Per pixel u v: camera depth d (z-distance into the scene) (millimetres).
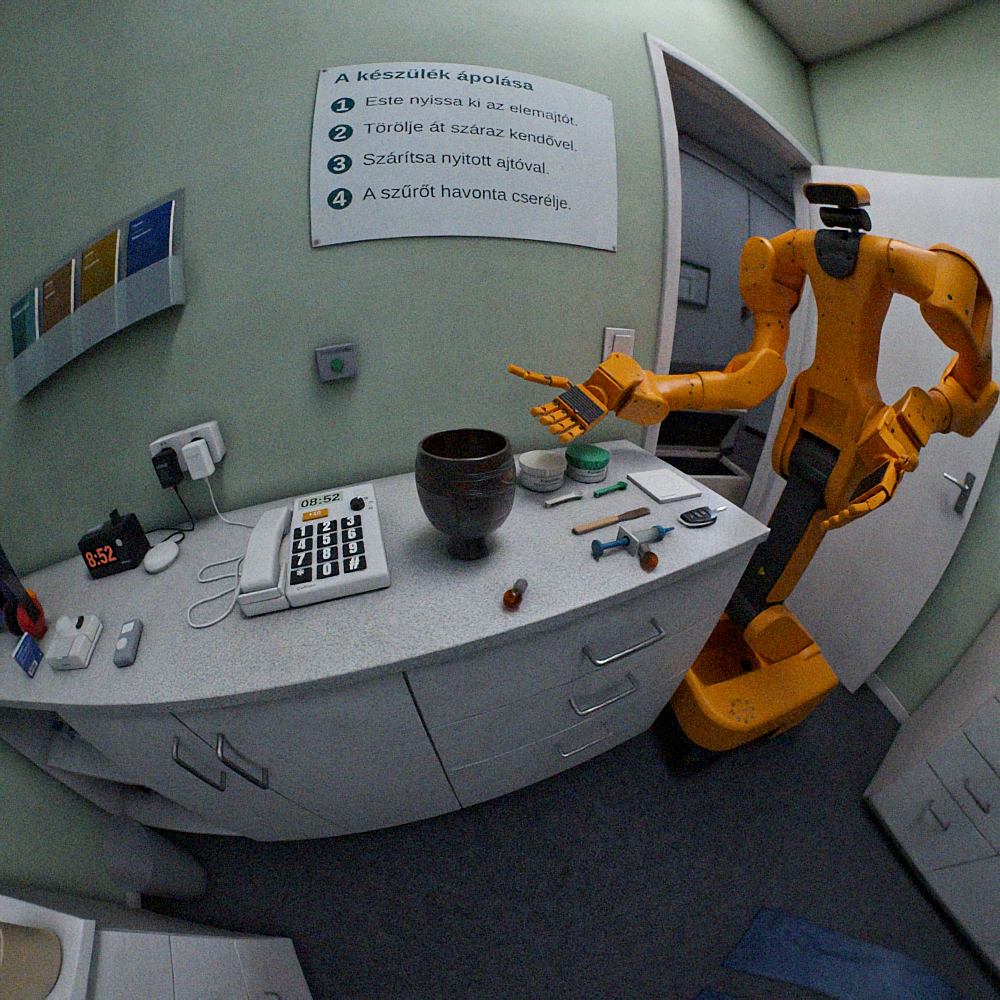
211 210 316
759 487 1411
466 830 803
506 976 395
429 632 378
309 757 418
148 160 166
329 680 329
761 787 781
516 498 621
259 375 515
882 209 341
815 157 466
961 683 365
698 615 599
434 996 319
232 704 300
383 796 581
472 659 406
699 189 1587
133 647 302
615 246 592
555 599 418
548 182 483
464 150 409
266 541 417
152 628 347
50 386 286
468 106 349
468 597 423
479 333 621
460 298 573
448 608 409
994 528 346
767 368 564
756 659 1004
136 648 309
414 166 405
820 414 522
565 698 567
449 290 558
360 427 637
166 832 550
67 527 432
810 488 565
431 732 477
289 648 350
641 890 597
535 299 617
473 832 798
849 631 994
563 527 544
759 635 700
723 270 2017
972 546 460
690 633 633
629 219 567
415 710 428
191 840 573
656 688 744
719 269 2004
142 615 363
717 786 830
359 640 366
